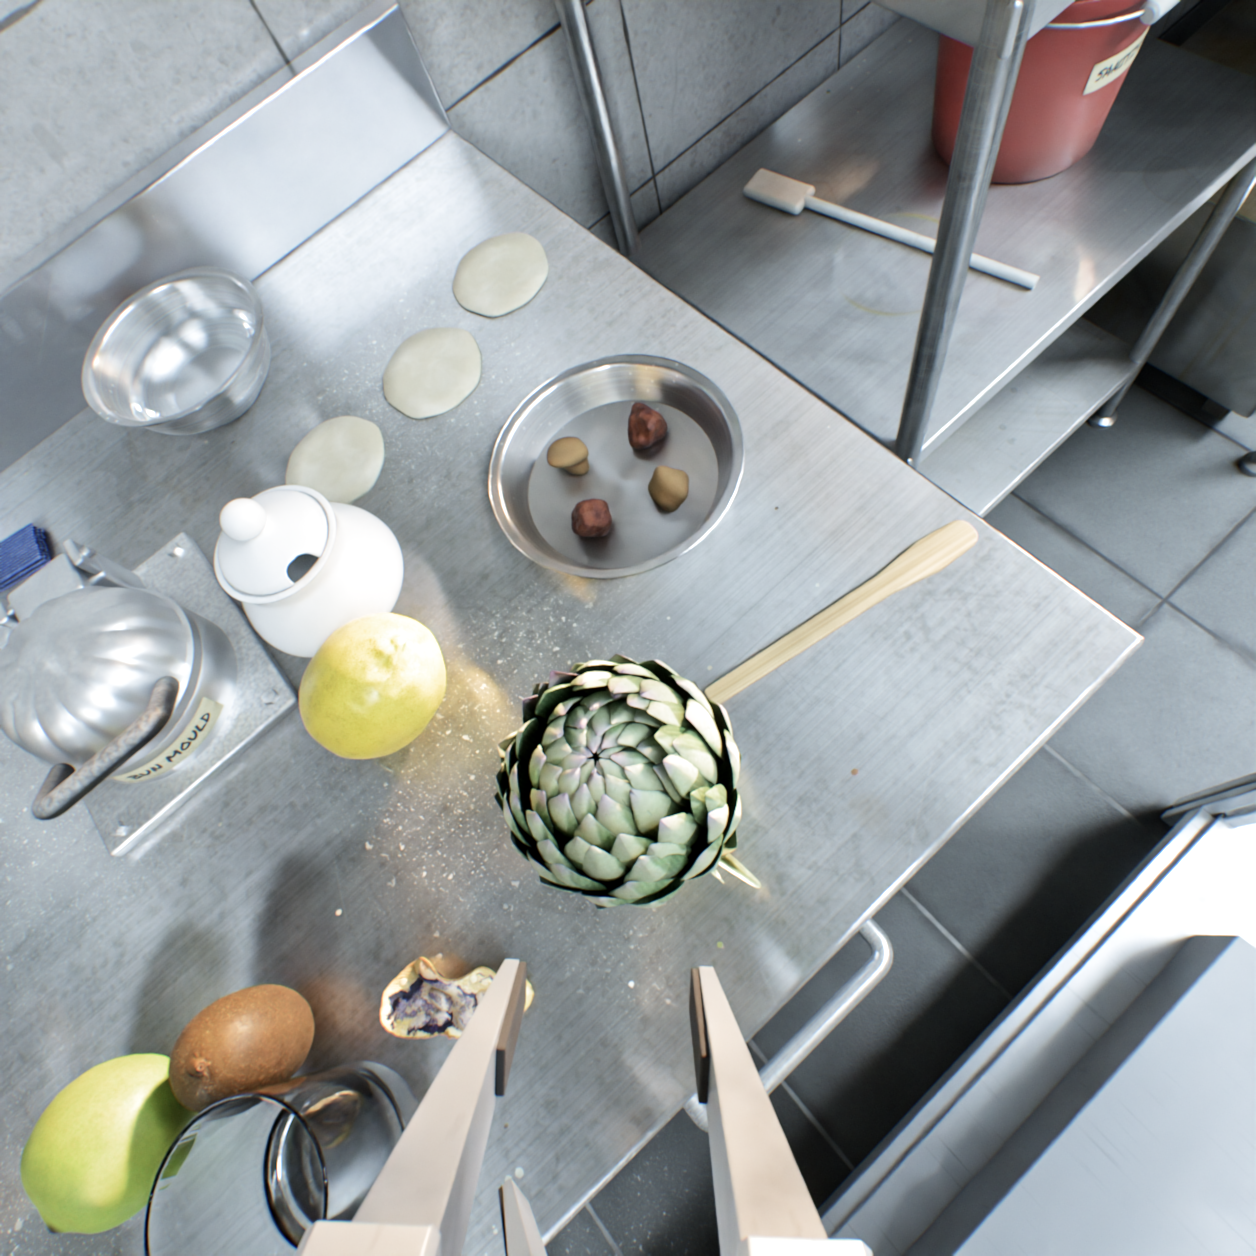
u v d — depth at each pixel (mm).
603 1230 1021
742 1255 111
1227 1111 753
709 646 448
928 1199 851
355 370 582
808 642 433
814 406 495
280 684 480
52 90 501
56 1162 343
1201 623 1165
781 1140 137
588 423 519
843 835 396
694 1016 181
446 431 543
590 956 397
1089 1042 876
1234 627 1154
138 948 444
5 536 585
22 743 426
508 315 573
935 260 526
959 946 1066
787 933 384
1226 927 893
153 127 549
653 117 829
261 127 570
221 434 583
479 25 649
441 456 536
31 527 569
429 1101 143
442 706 465
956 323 782
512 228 607
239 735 472
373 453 544
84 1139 348
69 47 493
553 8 680
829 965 1087
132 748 383
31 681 413
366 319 600
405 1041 399
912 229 836
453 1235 127
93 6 488
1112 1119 767
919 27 950
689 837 310
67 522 578
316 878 440
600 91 727
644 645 456
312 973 420
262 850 452
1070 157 812
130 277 579
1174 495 1245
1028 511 1280
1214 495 1233
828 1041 1053
